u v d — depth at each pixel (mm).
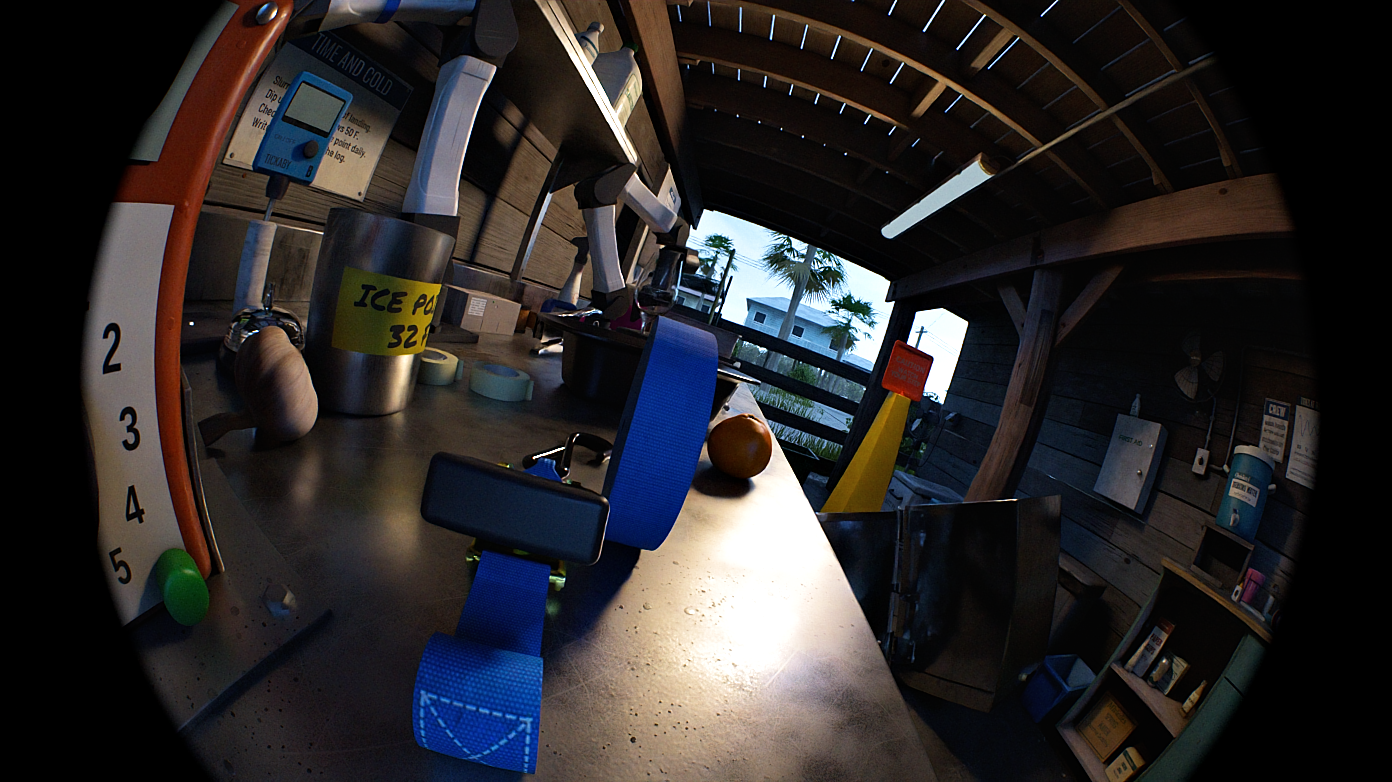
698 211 3268
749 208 3231
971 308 3233
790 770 72
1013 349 2539
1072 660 930
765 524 245
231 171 143
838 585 189
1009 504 891
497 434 232
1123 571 963
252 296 152
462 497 72
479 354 421
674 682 99
